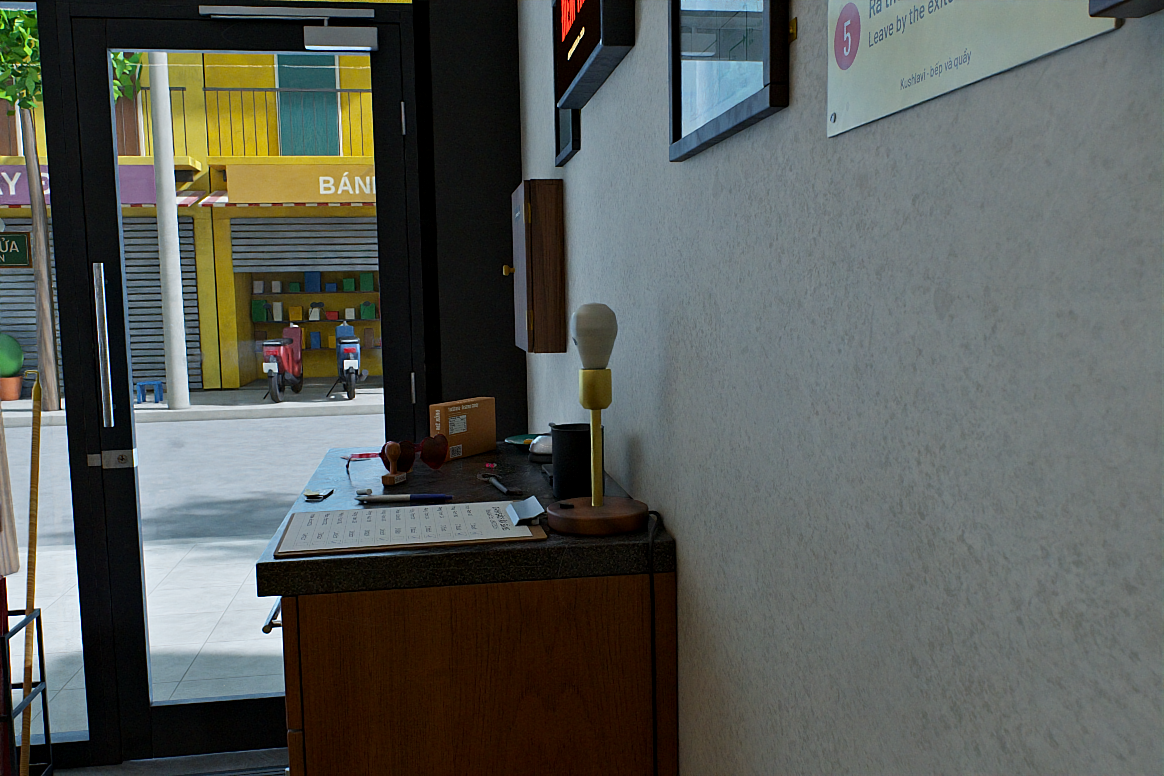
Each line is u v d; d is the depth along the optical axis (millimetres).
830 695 742
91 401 2815
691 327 1098
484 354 2967
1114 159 417
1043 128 464
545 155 2351
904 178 600
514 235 2310
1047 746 477
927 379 580
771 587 864
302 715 1155
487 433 1881
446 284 2931
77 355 2797
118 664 2897
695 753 1145
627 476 1490
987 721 529
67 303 2780
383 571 1148
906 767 624
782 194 805
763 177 848
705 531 1070
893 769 642
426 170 2891
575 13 1536
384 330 2918
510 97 2906
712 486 1037
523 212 2075
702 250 1044
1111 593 428
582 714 1201
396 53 2847
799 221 770
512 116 2912
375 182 2874
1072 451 451
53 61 2715
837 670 727
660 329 1245
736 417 947
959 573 552
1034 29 463
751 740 935
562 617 1186
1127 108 408
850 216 678
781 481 830
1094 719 442
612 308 1565
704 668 1093
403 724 1169
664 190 1199
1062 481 459
